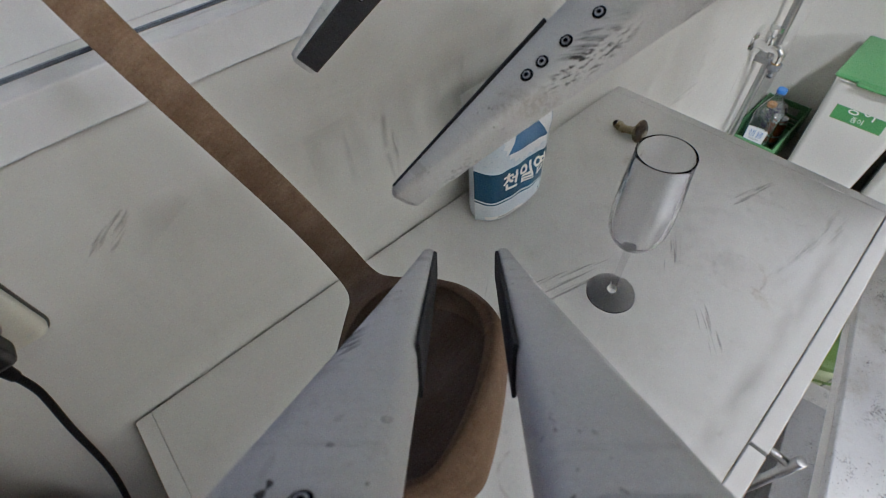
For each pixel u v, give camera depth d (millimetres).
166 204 369
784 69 1778
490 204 594
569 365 91
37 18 287
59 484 450
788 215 607
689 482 62
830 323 504
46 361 370
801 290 531
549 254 586
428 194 143
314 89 405
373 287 192
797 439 816
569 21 117
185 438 458
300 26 360
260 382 494
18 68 287
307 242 204
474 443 119
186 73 321
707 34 1011
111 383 428
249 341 531
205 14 322
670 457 67
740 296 531
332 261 204
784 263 557
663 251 580
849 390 559
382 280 191
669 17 114
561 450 69
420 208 620
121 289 382
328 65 401
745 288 538
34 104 270
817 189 636
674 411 450
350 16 174
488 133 128
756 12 1174
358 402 81
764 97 1893
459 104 555
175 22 317
